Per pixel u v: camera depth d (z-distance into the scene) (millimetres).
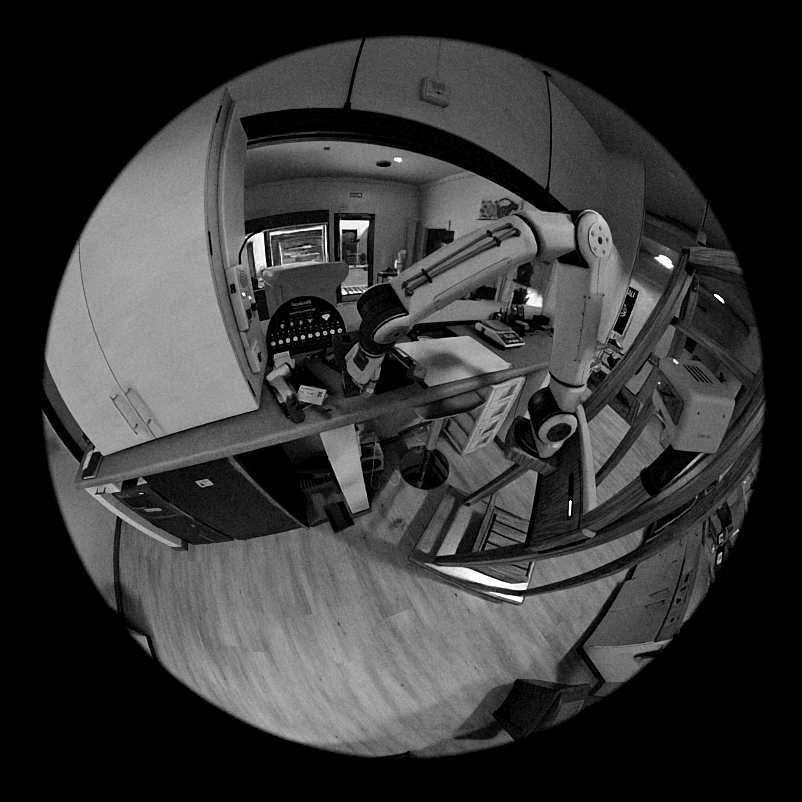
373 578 922
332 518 1188
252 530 844
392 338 304
